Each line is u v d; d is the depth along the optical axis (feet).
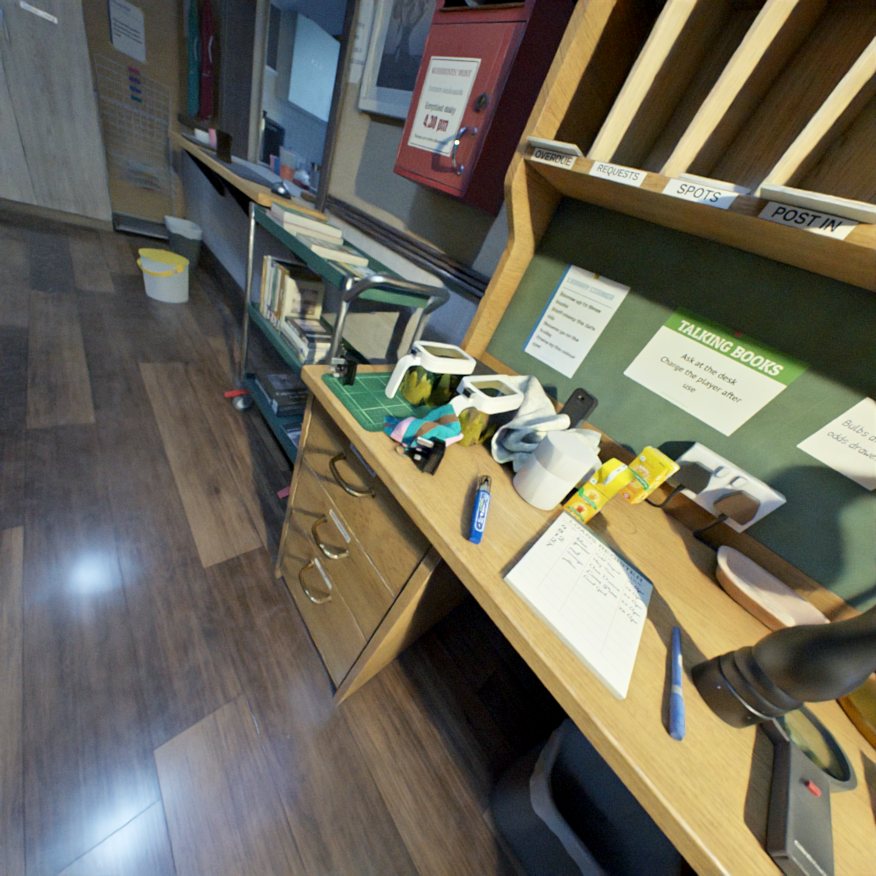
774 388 1.713
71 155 7.509
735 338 1.791
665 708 1.038
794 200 1.170
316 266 2.805
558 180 1.996
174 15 8.134
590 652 1.071
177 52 8.525
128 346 5.285
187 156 9.355
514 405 1.880
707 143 1.526
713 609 1.524
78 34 6.606
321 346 3.610
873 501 1.536
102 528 3.049
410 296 2.977
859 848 0.901
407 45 3.171
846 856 0.872
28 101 6.726
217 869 1.849
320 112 10.374
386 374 2.247
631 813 2.168
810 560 1.714
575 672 1.027
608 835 2.255
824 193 1.511
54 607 2.485
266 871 1.905
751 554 1.870
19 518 2.858
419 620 2.371
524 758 2.483
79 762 1.964
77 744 2.015
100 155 7.777
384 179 3.723
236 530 3.524
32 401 3.832
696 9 1.464
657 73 1.568
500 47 2.101
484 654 3.440
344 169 4.220
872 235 1.092
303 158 11.692
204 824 1.957
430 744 2.676
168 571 2.974
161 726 2.211
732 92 1.381
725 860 0.773
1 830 1.690
